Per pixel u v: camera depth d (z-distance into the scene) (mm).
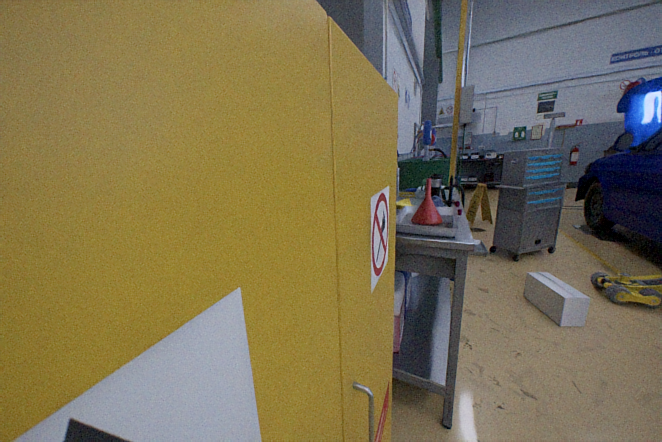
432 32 5333
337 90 277
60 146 80
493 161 6894
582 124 6289
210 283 136
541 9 6191
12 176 71
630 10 5527
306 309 240
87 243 87
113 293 95
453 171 2113
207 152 129
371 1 700
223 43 134
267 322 185
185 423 126
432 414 1258
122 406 100
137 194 101
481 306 2069
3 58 68
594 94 6074
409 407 1300
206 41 125
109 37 89
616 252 2838
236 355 157
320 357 278
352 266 364
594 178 3656
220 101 135
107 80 90
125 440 102
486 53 6895
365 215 411
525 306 2027
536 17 6265
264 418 188
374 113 425
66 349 84
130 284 100
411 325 1563
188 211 121
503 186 2802
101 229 91
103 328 93
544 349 1597
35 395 78
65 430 85
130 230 99
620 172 2922
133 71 97
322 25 236
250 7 151
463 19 1857
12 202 71
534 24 6310
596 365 1458
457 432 1170
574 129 6380
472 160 7122
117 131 93
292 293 215
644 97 3096
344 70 292
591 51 5942
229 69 139
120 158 95
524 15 6362
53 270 80
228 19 136
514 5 6411
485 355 1586
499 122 7093
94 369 91
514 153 2712
